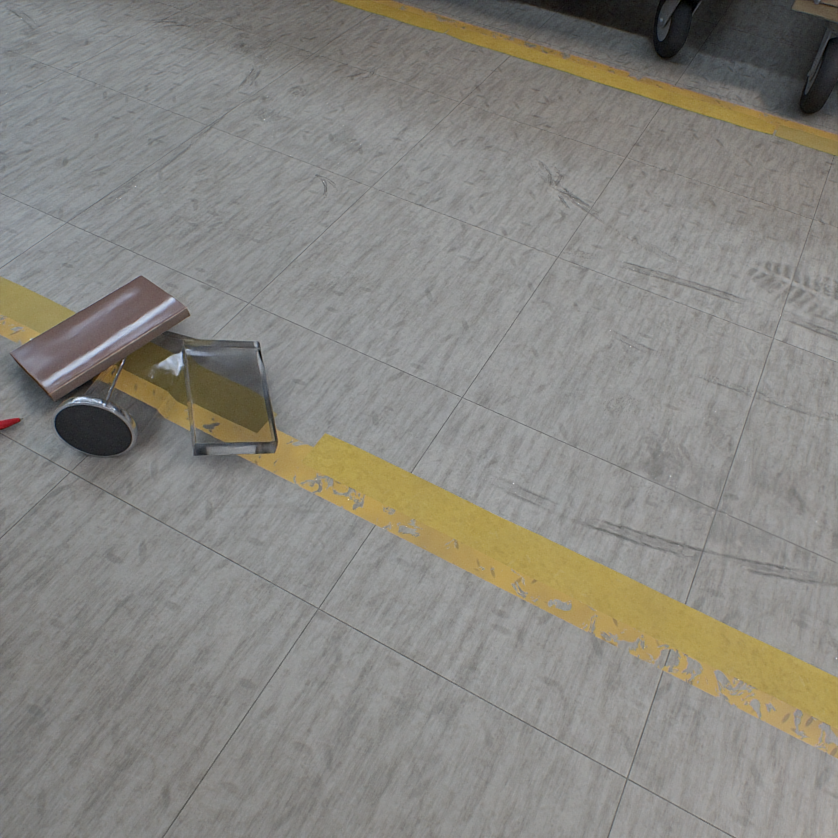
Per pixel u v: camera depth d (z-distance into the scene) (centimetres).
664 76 140.6
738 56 148.1
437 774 60.9
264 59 134.3
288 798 59.0
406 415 84.5
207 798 58.6
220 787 59.2
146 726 61.7
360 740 62.2
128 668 64.6
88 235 100.4
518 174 116.6
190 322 91.4
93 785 58.7
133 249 99.2
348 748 61.7
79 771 59.2
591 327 95.7
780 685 67.6
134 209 104.6
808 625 71.5
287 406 84.1
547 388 88.6
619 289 100.8
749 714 65.7
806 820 60.6
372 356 89.9
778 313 99.9
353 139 119.7
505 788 60.6
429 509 76.8
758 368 93.1
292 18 145.3
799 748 64.2
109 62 129.8
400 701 64.4
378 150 118.2
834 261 108.0
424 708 64.2
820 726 65.5
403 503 77.0
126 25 138.9
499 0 157.2
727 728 64.8
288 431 81.9
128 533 72.8
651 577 73.6
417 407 85.3
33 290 93.1
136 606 68.1
